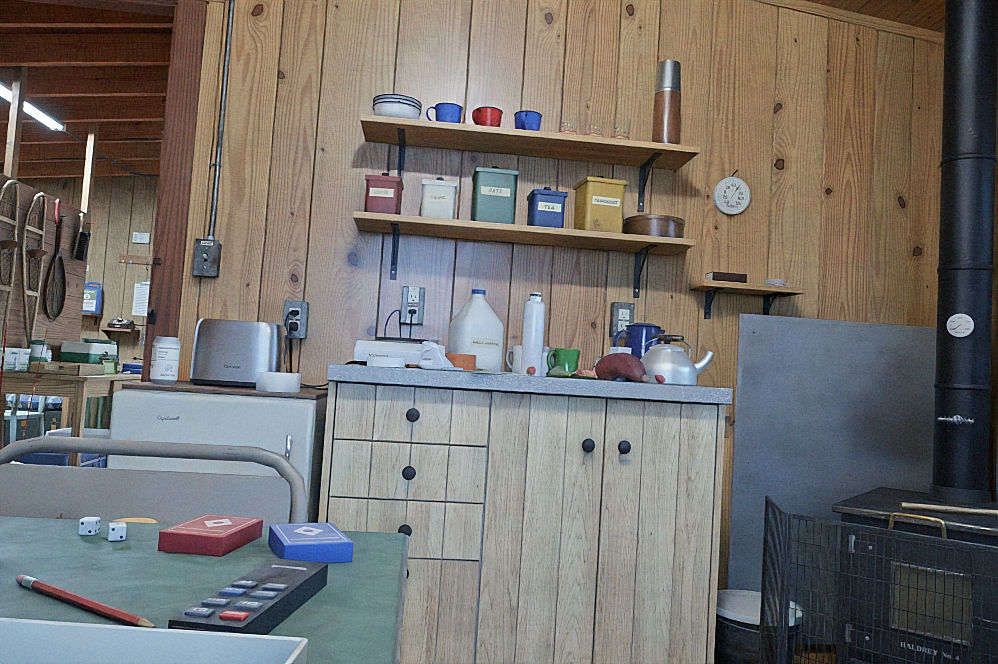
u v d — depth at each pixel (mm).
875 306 2541
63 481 978
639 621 1875
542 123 2450
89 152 5006
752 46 2541
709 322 2476
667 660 1878
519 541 1854
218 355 1974
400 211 2296
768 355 2454
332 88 2383
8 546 697
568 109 2462
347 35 2397
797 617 2126
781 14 2558
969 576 1620
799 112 2547
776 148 2532
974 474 1925
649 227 2274
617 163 2451
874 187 2563
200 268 2263
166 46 4135
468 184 2414
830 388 2471
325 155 2370
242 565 684
